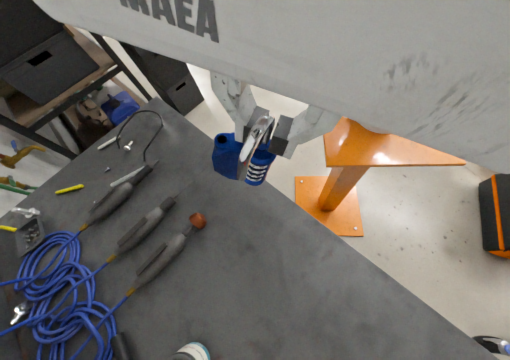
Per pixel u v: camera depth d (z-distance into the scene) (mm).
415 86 51
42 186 595
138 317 400
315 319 362
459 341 321
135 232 447
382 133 509
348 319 356
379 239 1214
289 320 367
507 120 50
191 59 65
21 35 857
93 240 491
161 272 435
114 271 449
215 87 81
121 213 516
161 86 1611
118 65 1145
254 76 63
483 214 1162
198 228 470
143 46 66
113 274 447
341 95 59
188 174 544
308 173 1478
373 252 1186
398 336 335
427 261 1127
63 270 454
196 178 534
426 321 339
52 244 491
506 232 996
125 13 57
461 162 450
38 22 874
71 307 400
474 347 315
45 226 529
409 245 1177
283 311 374
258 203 479
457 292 1043
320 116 77
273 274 405
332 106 64
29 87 971
